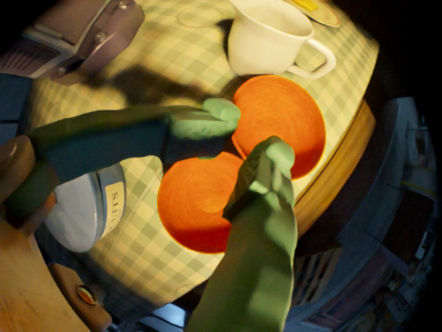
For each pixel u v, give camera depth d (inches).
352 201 31.63
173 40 4.94
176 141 2.02
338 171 15.74
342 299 47.51
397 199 24.10
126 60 5.58
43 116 7.15
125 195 8.32
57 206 5.93
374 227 32.00
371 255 36.19
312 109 4.20
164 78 6.03
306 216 18.99
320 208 18.20
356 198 30.94
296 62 4.43
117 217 8.13
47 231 11.60
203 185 7.51
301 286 39.94
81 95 6.53
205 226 7.78
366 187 28.65
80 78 5.45
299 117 5.09
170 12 3.75
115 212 7.60
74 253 11.60
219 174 6.99
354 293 45.55
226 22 3.96
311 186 17.54
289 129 5.79
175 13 3.80
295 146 5.83
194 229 7.62
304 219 19.19
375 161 24.41
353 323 48.17
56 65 3.36
